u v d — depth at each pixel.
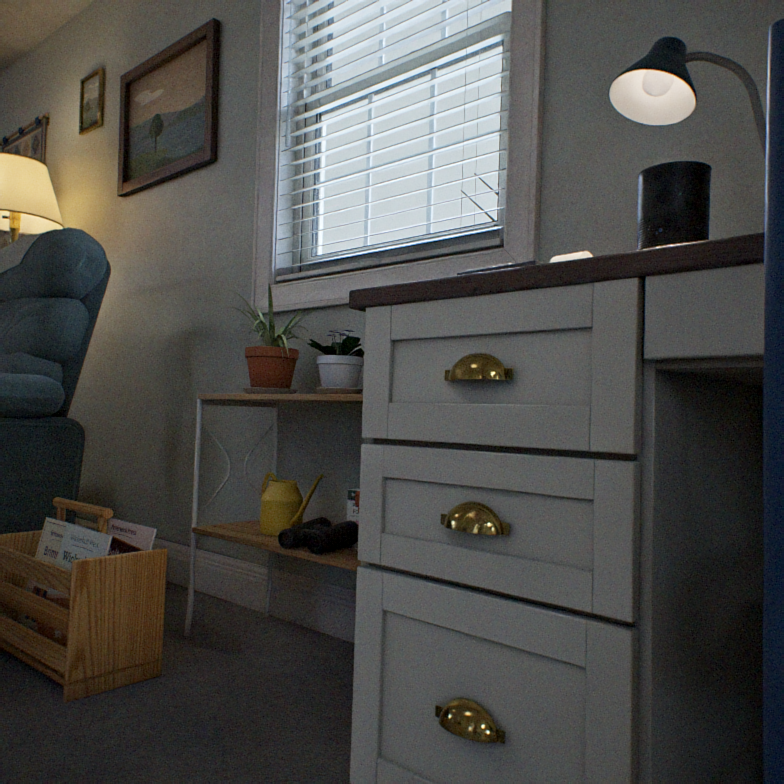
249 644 1.759
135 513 2.575
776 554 0.520
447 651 0.887
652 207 1.050
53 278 1.947
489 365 0.838
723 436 0.896
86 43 3.017
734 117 1.257
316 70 2.183
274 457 2.006
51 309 1.953
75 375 2.010
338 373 1.602
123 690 1.458
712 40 1.289
